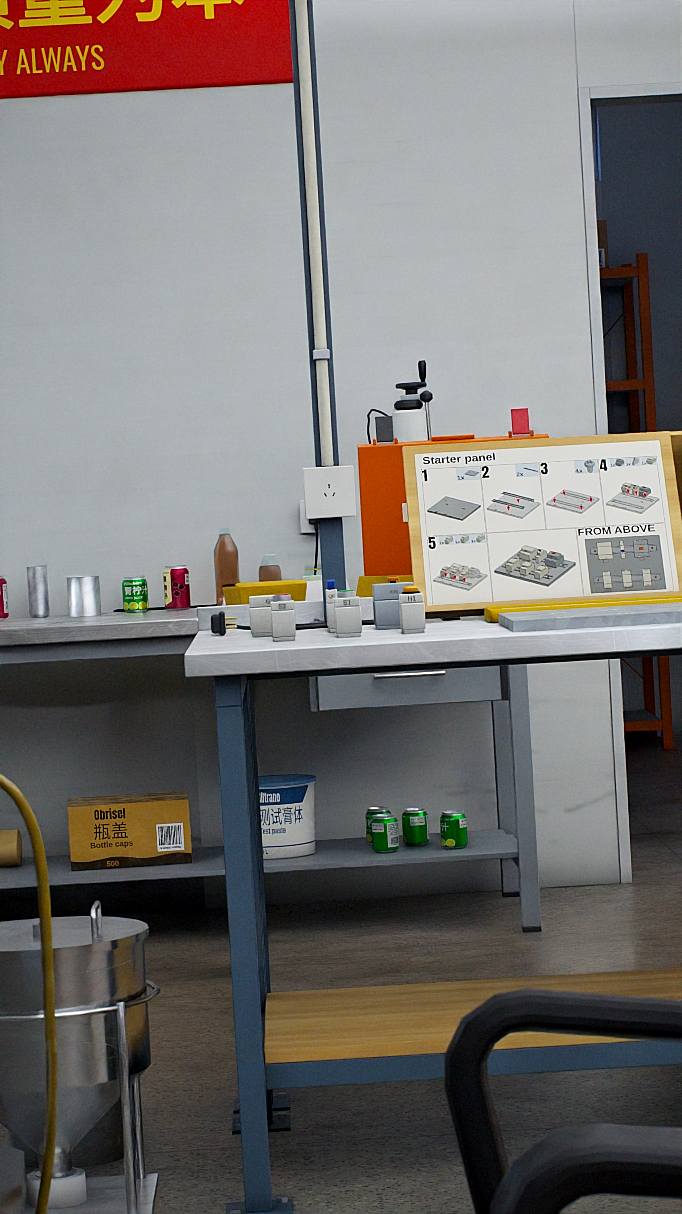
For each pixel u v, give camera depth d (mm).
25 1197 4404
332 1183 4406
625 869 7498
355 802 7481
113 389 7423
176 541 7443
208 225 7411
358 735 7474
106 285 7412
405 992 4795
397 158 7415
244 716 4790
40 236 7403
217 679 4197
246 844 4207
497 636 4144
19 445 7424
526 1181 1821
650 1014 2355
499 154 7420
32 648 6735
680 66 7421
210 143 7403
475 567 4730
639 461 4822
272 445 7438
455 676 6765
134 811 7010
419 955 6531
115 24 7381
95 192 7402
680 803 9278
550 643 4145
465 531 4762
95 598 7246
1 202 7397
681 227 11611
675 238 11612
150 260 7412
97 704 7456
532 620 4203
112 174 7401
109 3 7379
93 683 7453
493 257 7431
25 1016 4177
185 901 7482
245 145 7405
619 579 4717
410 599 4367
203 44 7388
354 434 7442
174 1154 4665
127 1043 4265
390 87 7407
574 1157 1819
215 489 7440
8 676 7448
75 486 7431
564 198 7429
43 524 7434
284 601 4365
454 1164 4484
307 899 7489
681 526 4763
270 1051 4362
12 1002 4196
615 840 7500
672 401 11639
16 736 7455
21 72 7381
